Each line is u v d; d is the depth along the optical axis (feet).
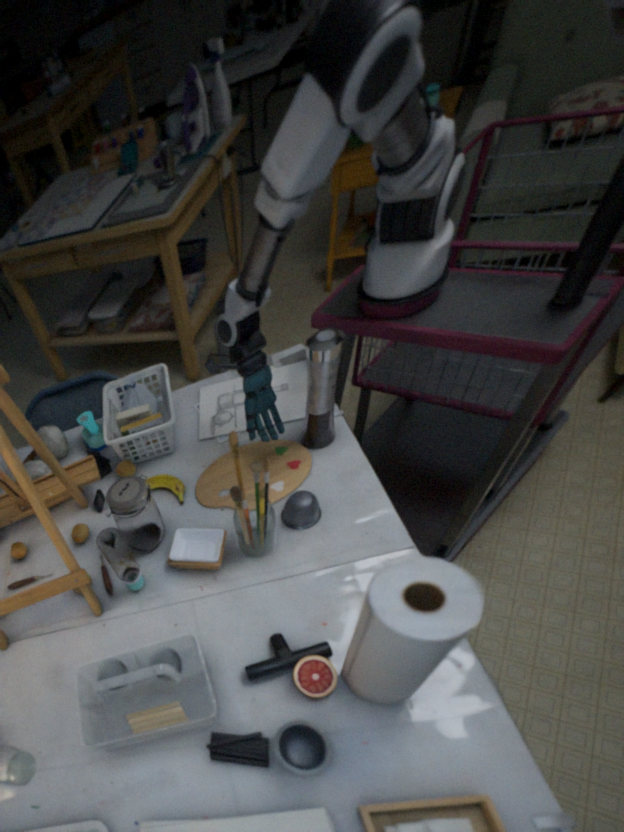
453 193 2.481
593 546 4.390
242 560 3.028
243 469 3.410
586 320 2.481
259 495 2.516
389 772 2.141
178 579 3.140
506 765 1.995
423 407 5.347
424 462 4.974
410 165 2.202
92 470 3.676
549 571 4.421
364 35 1.539
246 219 10.343
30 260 7.336
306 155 1.867
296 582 2.804
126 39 12.563
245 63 8.469
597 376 5.266
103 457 3.964
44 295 12.381
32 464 3.886
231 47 9.377
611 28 1.791
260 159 11.712
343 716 2.330
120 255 6.552
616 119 5.039
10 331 11.998
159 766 2.543
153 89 16.380
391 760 2.161
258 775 2.336
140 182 6.434
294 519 2.947
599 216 2.214
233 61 8.709
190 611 2.977
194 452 3.723
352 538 2.816
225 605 2.904
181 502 3.460
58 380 9.681
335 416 3.366
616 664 3.872
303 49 14.084
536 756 3.759
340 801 2.151
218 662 2.726
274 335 7.838
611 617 4.052
